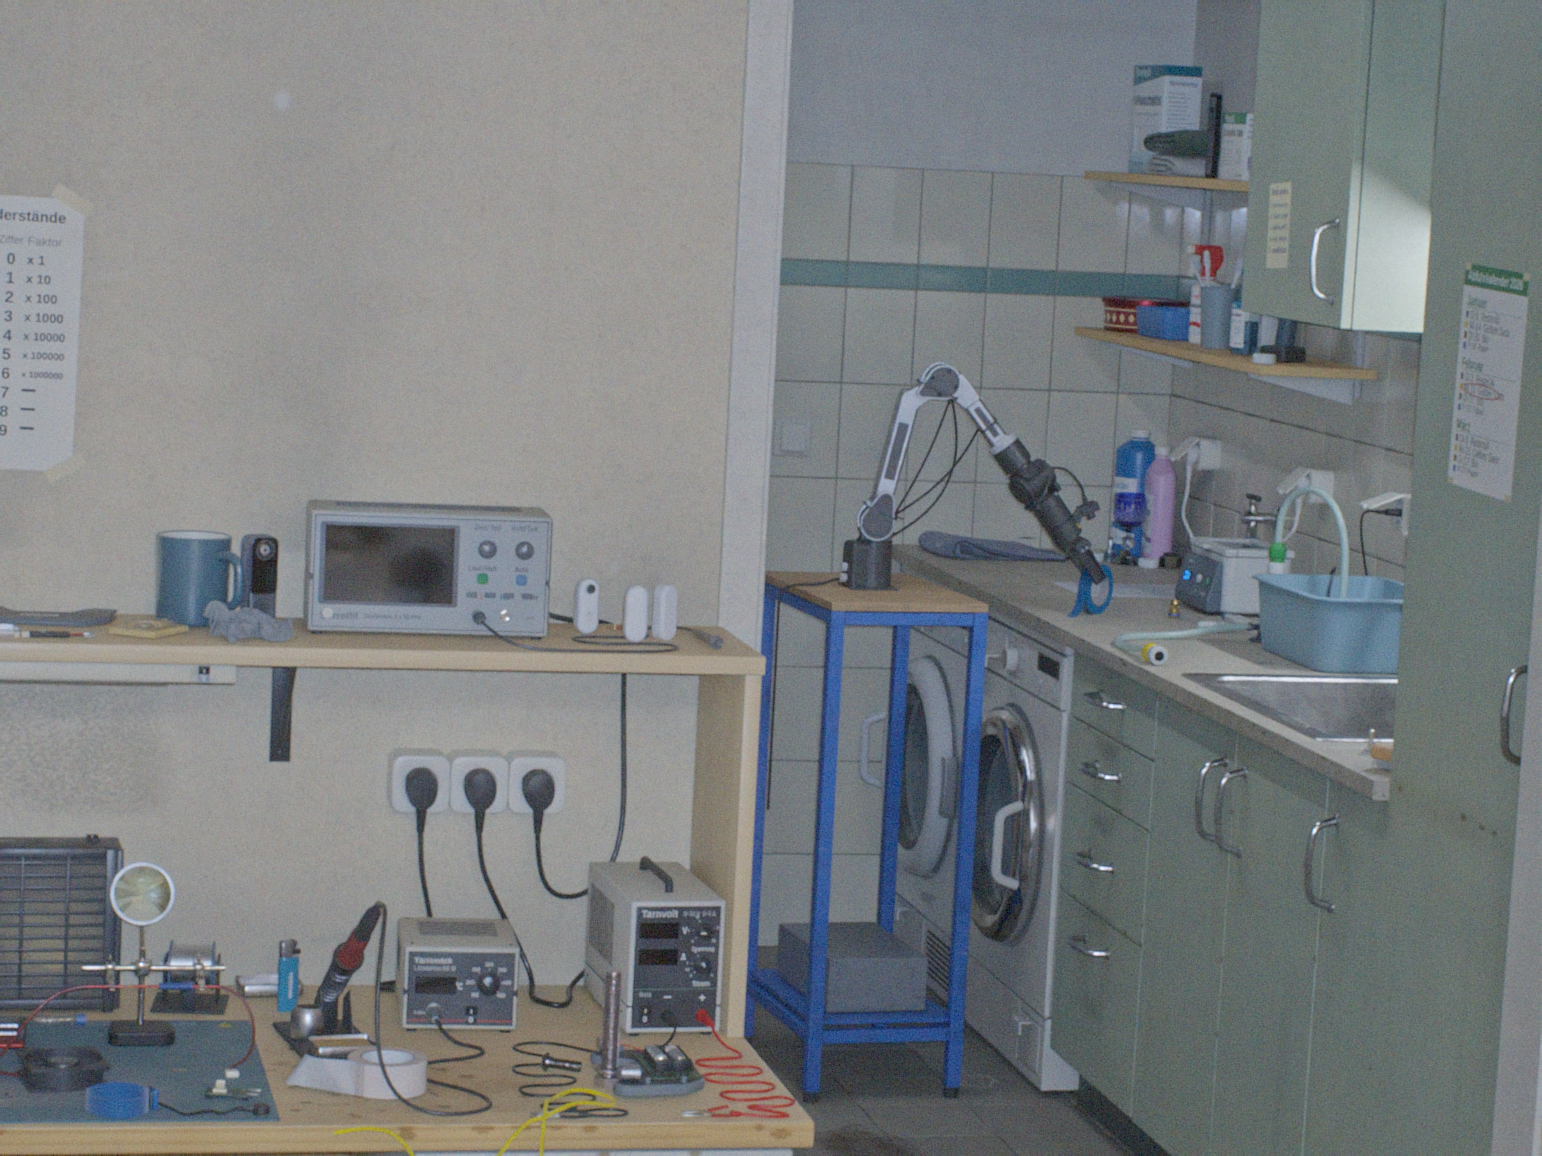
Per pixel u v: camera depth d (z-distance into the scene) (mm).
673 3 4152
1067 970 6696
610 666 3948
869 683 7964
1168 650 6452
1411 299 6218
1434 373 5086
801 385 7847
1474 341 4953
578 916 4265
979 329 7914
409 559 3980
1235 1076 5820
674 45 4158
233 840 4170
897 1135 6533
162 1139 3576
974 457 7948
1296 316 6404
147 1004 4055
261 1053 3870
